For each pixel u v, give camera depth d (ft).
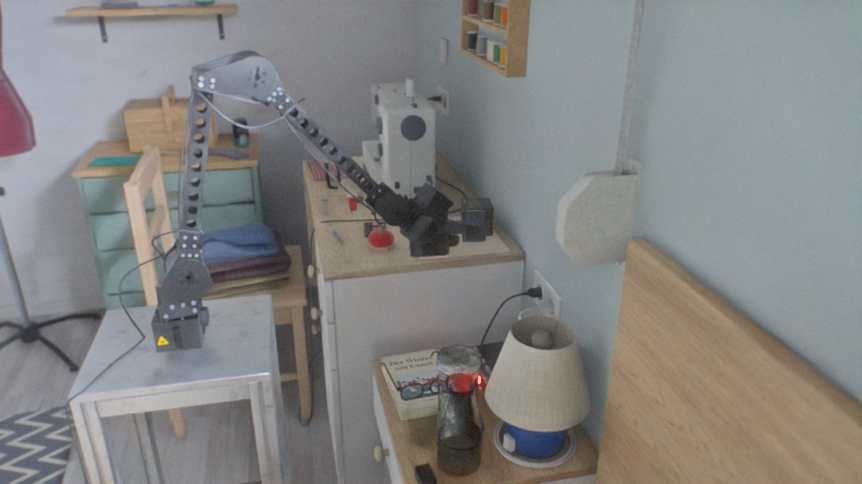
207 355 4.135
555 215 4.767
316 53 8.706
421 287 5.319
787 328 2.608
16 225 8.710
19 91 8.084
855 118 2.213
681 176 3.212
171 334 4.126
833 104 2.295
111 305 8.060
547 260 4.994
